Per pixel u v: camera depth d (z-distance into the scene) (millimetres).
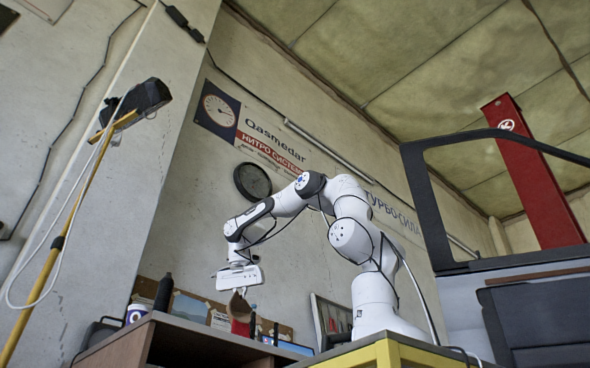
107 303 1679
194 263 2229
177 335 1145
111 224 1854
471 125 5035
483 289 1156
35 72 2085
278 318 2472
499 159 5391
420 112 4703
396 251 989
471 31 4051
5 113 1878
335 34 4072
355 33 4056
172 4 2994
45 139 1955
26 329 1443
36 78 2073
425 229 1289
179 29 2911
